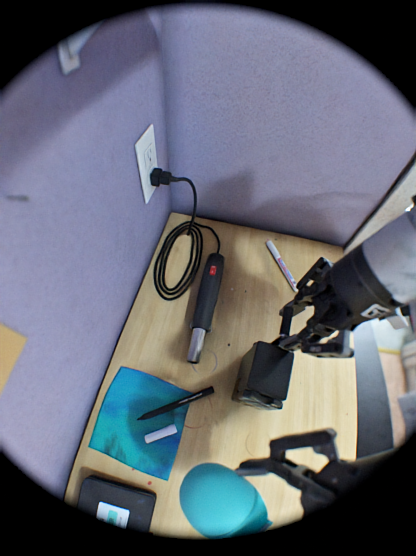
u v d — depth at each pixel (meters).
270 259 0.548
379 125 0.345
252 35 0.289
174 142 0.468
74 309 0.273
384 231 0.195
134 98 0.294
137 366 0.409
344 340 0.232
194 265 0.522
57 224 0.214
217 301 0.484
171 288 0.489
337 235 0.574
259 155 0.452
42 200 0.187
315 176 0.459
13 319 0.180
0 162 0.138
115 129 0.271
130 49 0.246
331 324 0.250
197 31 0.298
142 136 0.343
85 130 0.218
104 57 0.207
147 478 0.318
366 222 0.511
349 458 0.336
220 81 0.356
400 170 0.396
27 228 0.178
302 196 0.507
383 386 0.990
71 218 0.233
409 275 0.175
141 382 0.395
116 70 0.235
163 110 0.405
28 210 0.175
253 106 0.378
